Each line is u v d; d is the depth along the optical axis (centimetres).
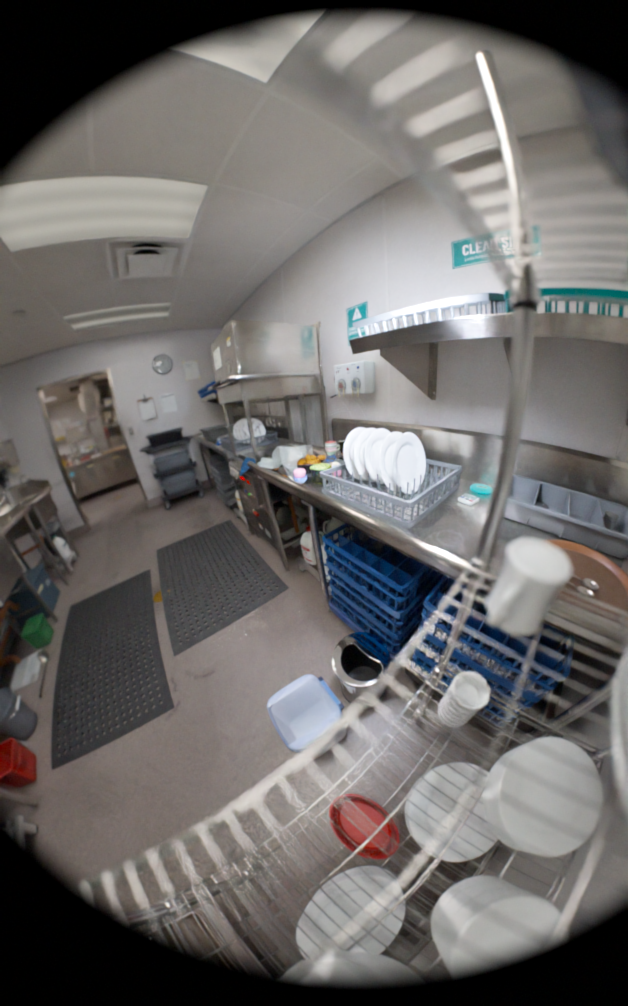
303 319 163.5
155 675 91.5
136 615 125.6
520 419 25.0
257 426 220.4
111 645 99.3
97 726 53.9
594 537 56.0
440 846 25.9
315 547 116.8
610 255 37.4
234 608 142.2
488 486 102.6
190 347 272.3
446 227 72.1
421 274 92.0
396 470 89.6
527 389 23.4
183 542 212.5
